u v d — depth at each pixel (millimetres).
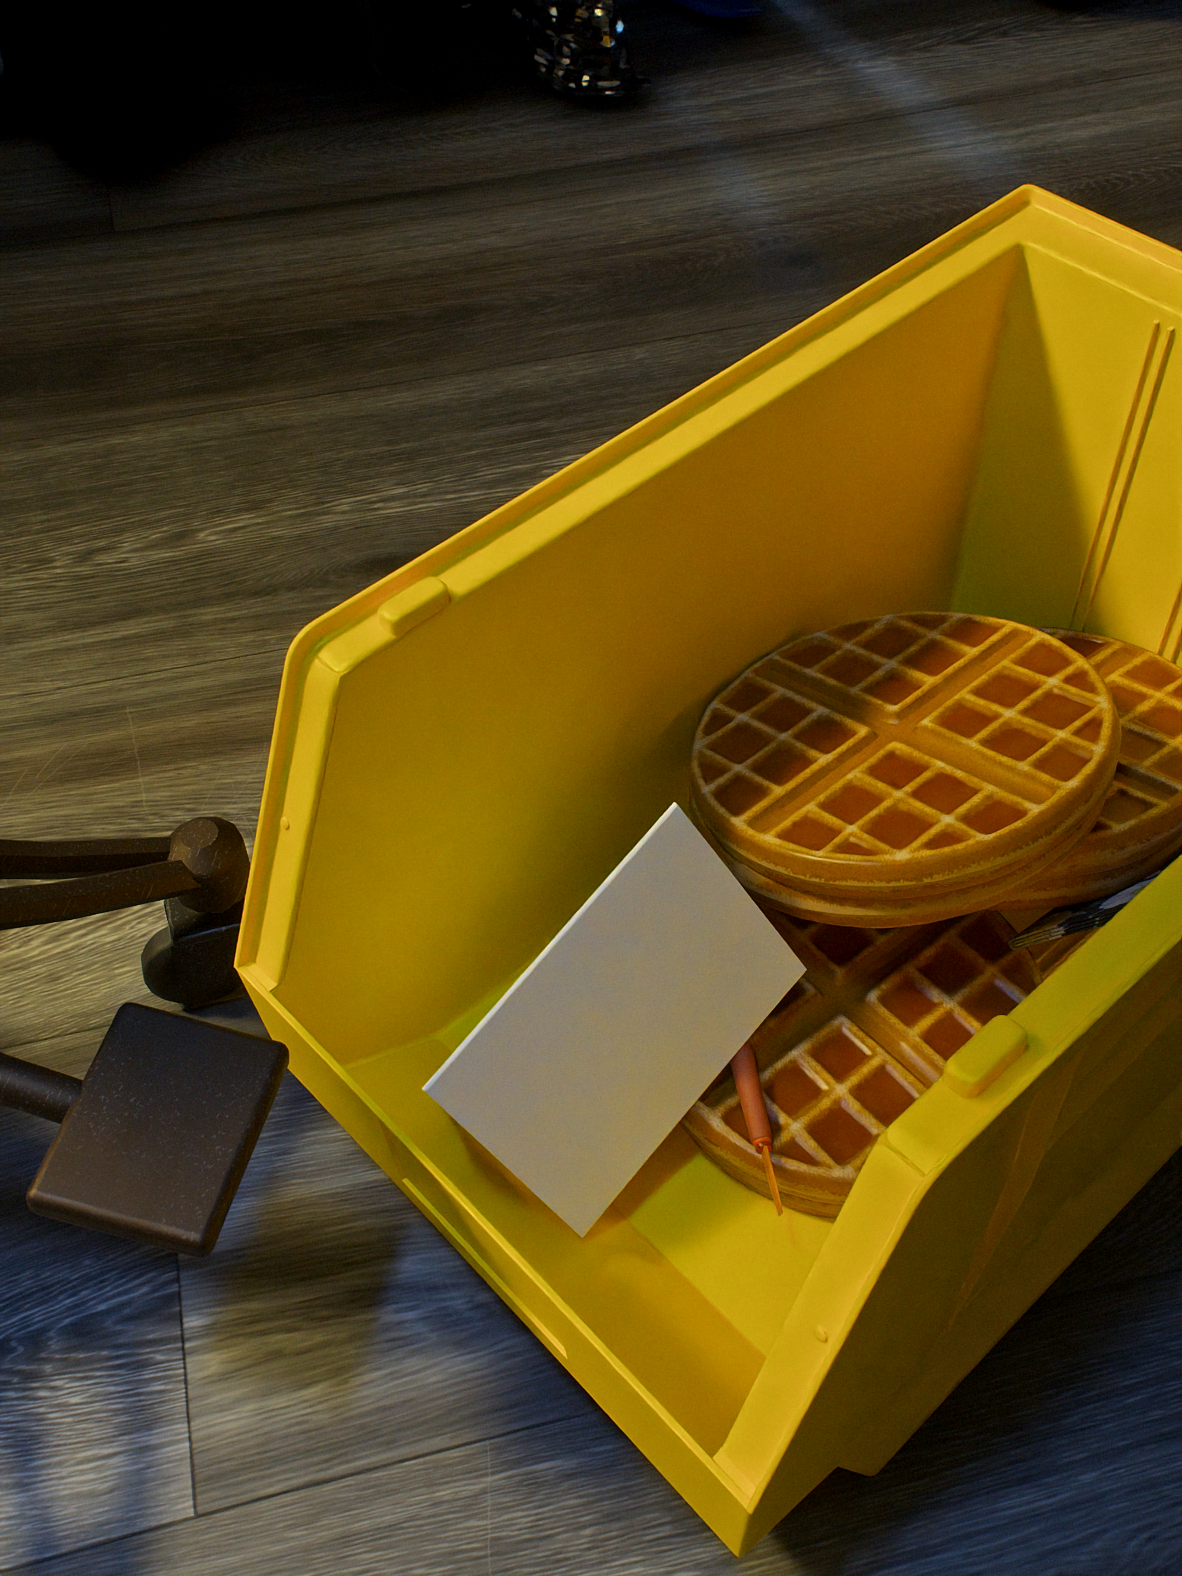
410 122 1309
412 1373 669
